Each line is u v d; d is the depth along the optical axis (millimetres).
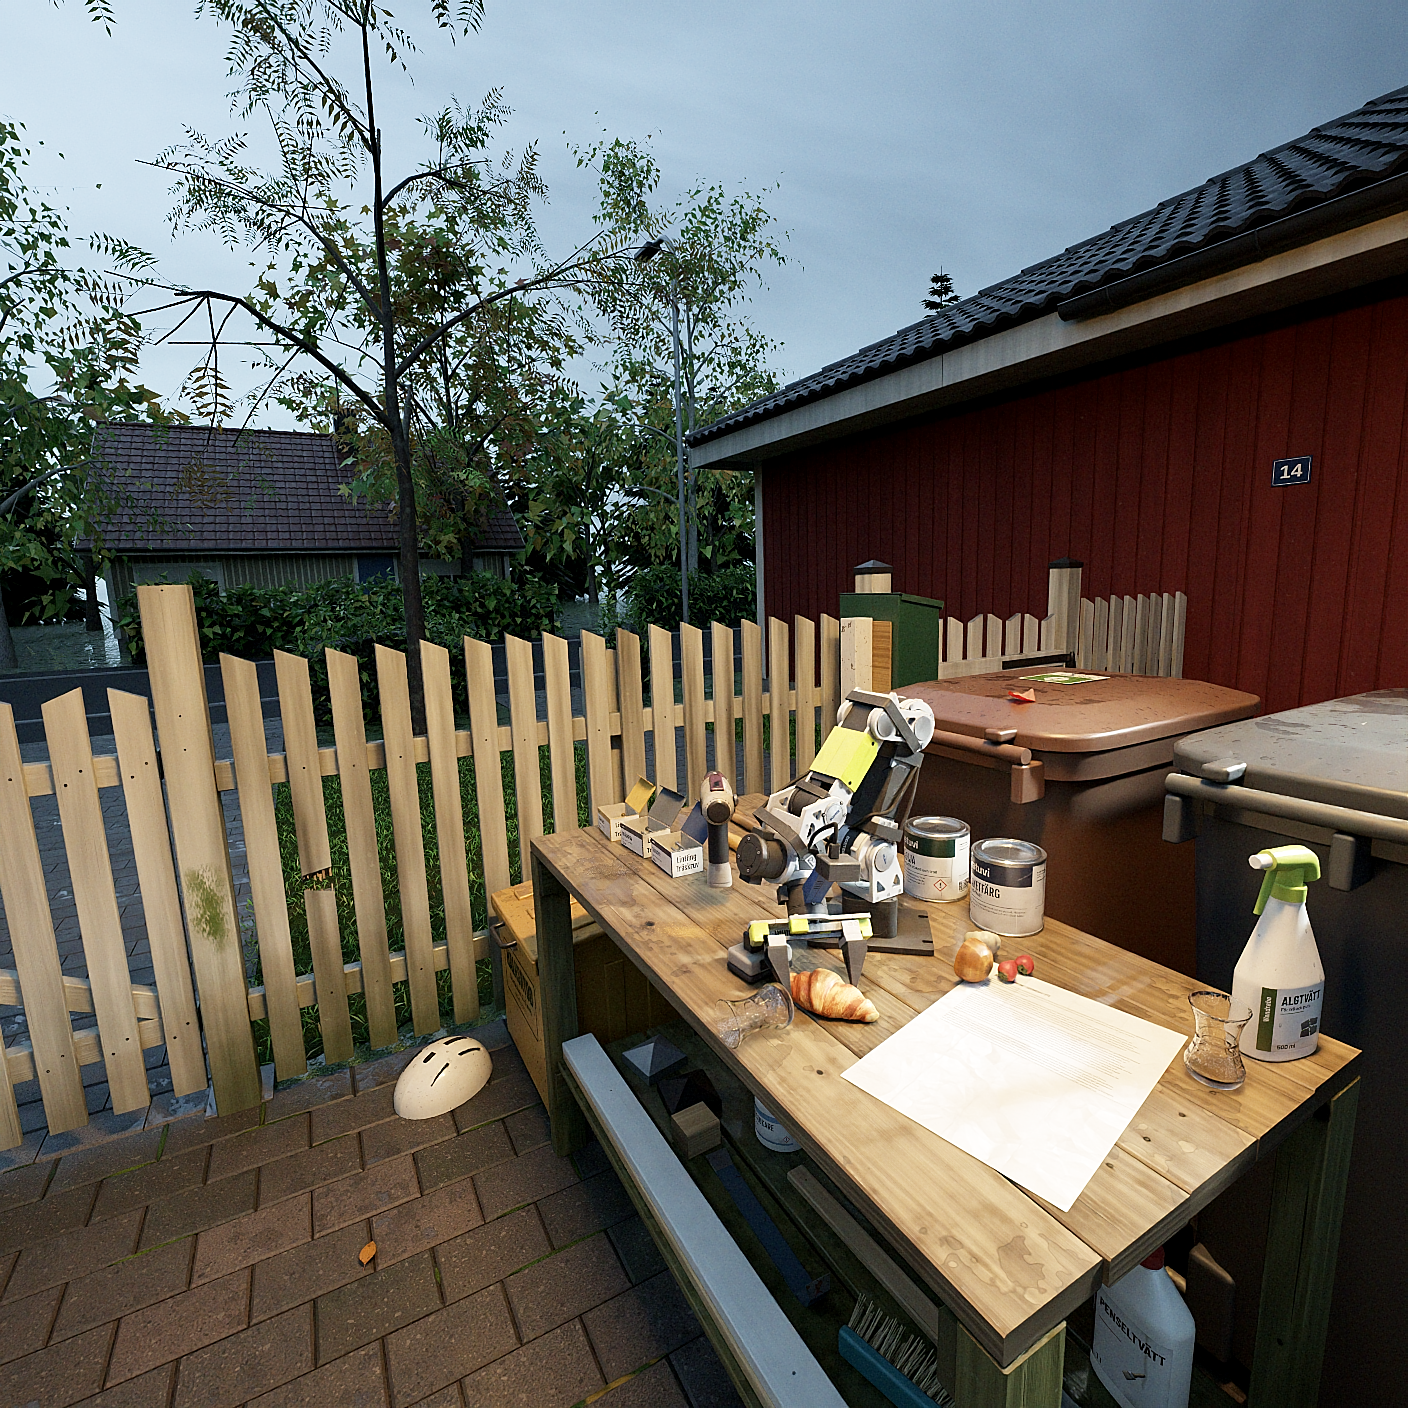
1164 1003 883
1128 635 3435
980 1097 734
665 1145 1287
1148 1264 860
